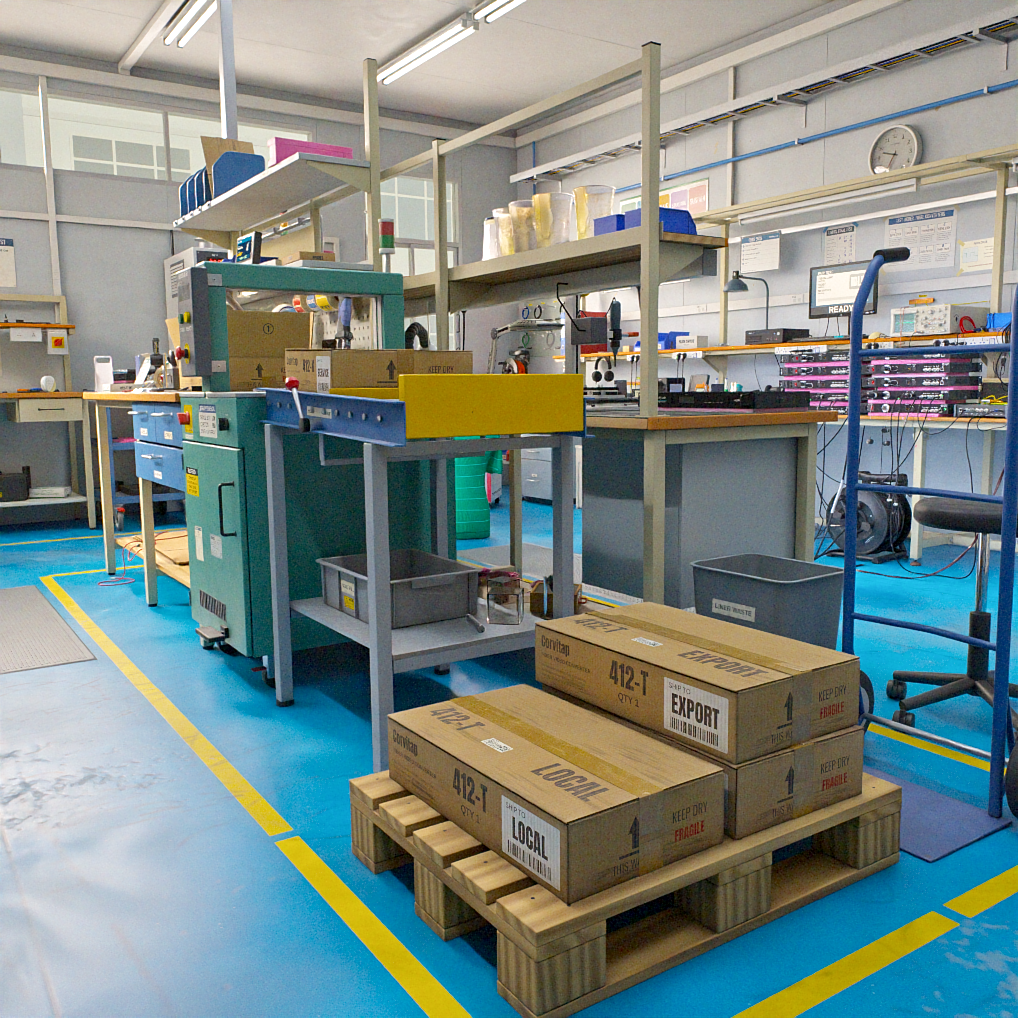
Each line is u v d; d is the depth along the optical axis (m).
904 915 1.542
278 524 2.524
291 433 2.524
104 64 6.237
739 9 5.488
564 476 2.266
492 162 7.927
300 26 5.671
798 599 2.141
